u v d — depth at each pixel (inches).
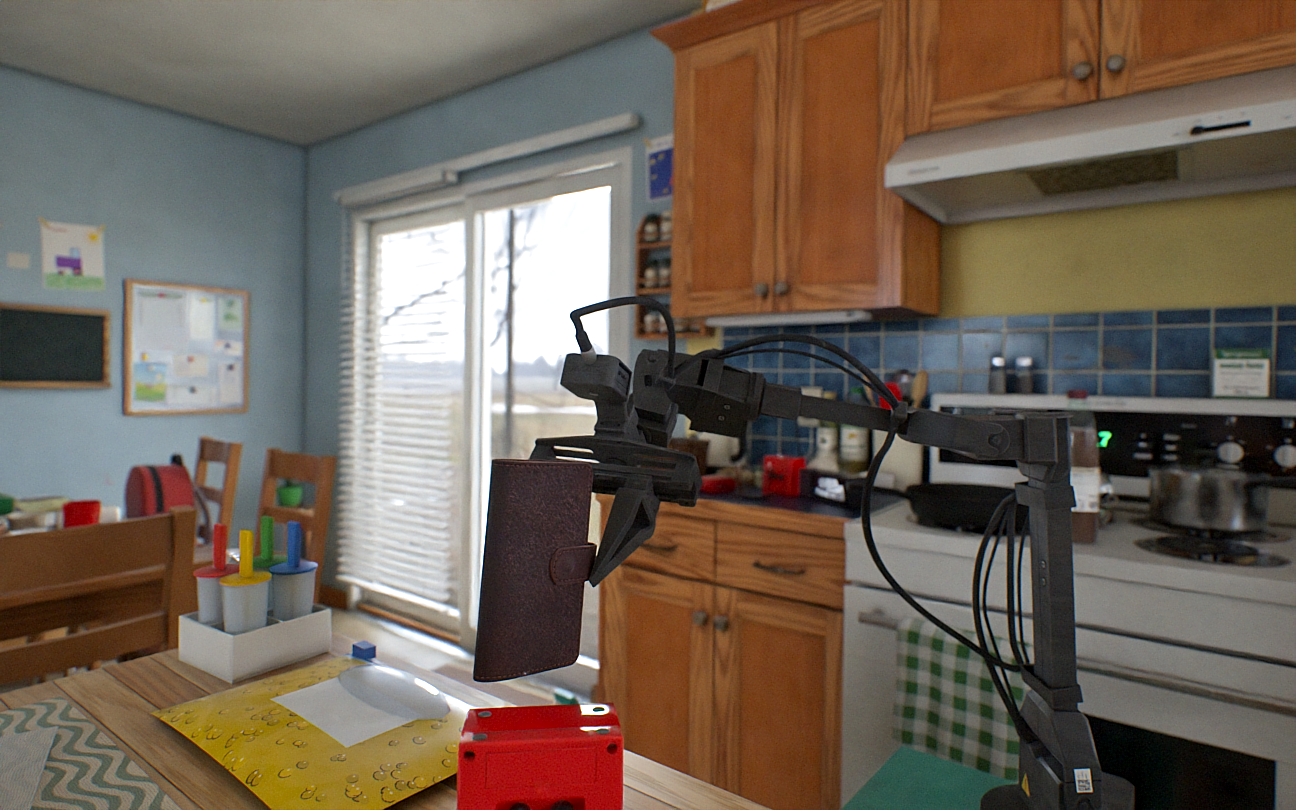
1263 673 41.29
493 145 119.84
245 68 116.09
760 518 63.08
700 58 80.66
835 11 71.24
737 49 77.83
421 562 126.88
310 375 154.46
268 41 106.59
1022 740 26.38
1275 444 58.34
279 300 151.58
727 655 65.71
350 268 145.35
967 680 48.15
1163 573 44.19
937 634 49.41
